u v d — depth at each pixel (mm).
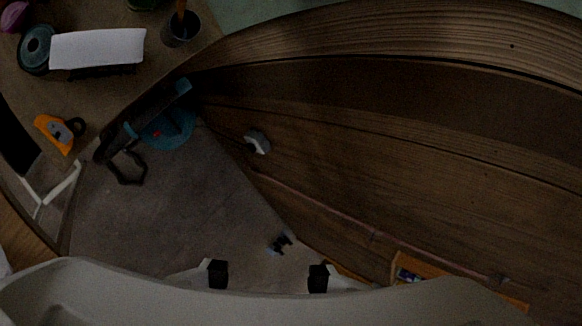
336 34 342
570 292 183
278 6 346
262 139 883
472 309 51
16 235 203
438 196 455
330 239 1520
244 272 2108
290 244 2354
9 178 533
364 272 1691
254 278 2250
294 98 568
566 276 200
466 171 348
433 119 332
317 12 328
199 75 869
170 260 1474
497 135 252
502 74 191
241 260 2032
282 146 860
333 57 391
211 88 889
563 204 184
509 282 423
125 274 66
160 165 1283
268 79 578
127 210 1171
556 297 244
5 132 235
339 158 643
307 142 700
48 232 761
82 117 333
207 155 1516
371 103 410
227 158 1642
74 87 302
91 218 992
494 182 307
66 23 238
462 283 71
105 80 351
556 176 184
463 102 268
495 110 232
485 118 253
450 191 415
